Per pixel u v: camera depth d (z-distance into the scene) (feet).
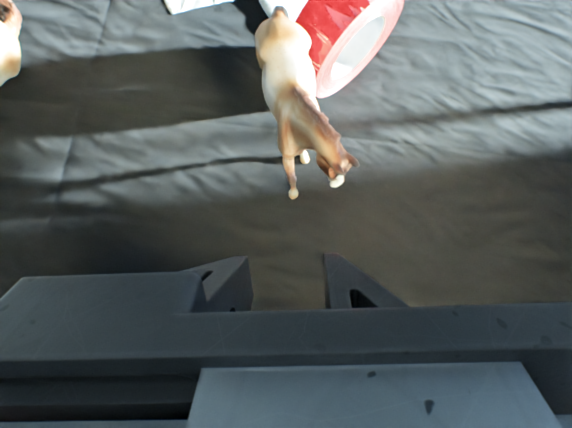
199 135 1.310
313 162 1.317
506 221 1.316
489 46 1.523
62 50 1.358
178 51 1.396
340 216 1.270
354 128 1.368
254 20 1.463
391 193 1.309
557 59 1.533
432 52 1.491
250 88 1.378
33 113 1.282
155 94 1.340
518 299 1.242
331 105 1.386
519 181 1.364
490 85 1.470
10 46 1.201
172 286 0.173
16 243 1.160
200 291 0.182
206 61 1.394
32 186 1.213
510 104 1.453
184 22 1.434
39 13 1.392
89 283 0.179
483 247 1.282
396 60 1.466
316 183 1.296
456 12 1.558
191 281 0.177
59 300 0.169
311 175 1.303
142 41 1.395
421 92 1.435
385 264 1.237
